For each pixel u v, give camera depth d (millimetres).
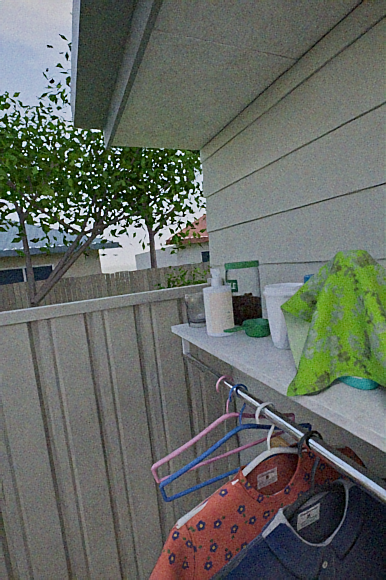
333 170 752
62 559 1161
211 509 529
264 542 439
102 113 1090
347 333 425
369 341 388
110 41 746
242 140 1090
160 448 1294
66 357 1120
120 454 1226
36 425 1094
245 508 553
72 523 1167
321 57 736
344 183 725
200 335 817
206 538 522
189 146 1339
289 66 821
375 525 526
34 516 1111
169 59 748
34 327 1091
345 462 405
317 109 771
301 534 502
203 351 1348
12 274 8278
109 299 1158
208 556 525
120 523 1259
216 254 1386
